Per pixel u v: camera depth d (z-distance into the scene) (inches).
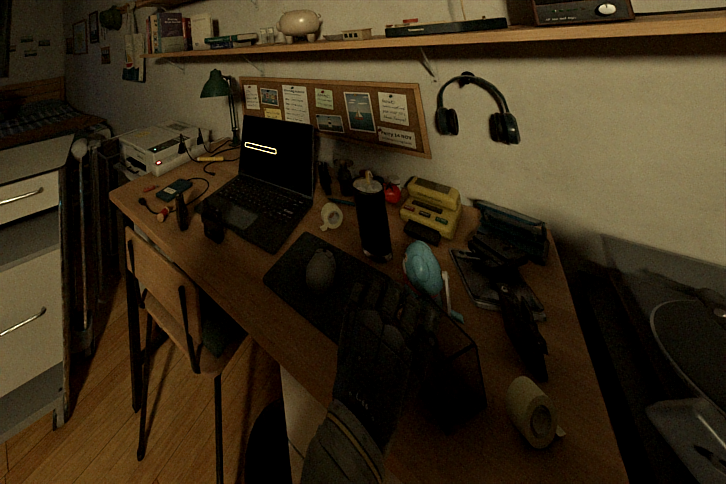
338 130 38.91
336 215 27.63
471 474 11.85
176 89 70.68
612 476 11.43
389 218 27.74
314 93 41.71
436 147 31.12
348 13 38.46
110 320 47.85
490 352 16.00
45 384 35.96
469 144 29.06
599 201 23.04
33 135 92.15
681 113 20.39
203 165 43.96
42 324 34.65
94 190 43.83
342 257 23.53
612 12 17.70
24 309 34.03
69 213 44.66
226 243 26.71
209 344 27.00
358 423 10.74
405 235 25.34
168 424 33.97
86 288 42.07
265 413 26.85
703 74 19.78
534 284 19.64
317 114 41.31
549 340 16.27
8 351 32.80
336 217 27.56
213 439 32.29
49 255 35.97
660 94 21.02
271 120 38.23
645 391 15.79
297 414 17.30
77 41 136.04
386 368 11.67
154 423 34.19
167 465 30.67
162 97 75.85
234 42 45.13
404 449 12.73
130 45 83.58
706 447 5.11
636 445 15.98
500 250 20.87
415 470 12.11
